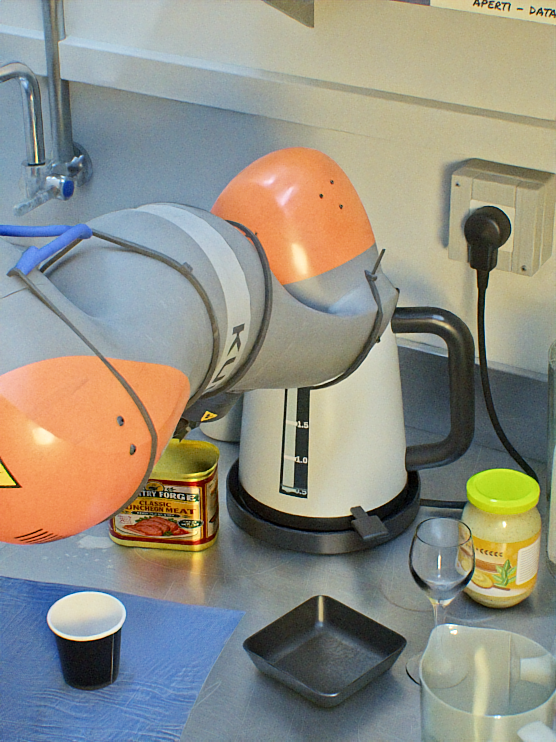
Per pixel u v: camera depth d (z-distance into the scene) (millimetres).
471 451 1672
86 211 1832
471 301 1636
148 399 972
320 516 1511
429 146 1562
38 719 1321
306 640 1404
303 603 1410
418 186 1612
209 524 1515
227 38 1649
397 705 1334
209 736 1303
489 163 1553
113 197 1805
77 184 1812
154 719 1319
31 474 911
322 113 1605
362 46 1578
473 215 1515
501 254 1540
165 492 1495
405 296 1672
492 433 1667
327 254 1257
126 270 1058
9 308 924
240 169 1707
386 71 1577
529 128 1504
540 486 1615
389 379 1494
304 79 1616
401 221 1638
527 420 1640
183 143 1729
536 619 1431
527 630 1418
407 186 1618
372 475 1509
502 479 1421
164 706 1333
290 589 1471
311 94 1602
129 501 989
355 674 1365
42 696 1345
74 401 921
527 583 1428
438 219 1616
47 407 910
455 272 1632
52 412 911
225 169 1716
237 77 1635
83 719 1321
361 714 1325
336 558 1512
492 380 1641
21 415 904
